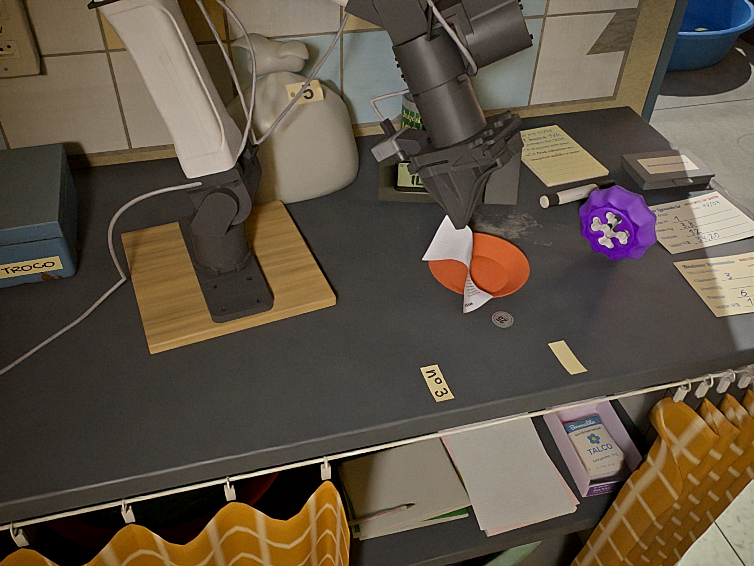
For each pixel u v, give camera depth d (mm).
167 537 883
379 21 597
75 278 825
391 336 765
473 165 658
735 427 788
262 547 754
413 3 579
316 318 784
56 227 773
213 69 965
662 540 1026
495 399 701
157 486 640
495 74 1089
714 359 756
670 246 899
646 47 1138
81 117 960
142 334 758
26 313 778
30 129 952
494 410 706
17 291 805
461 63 640
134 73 939
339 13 960
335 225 917
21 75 868
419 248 885
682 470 848
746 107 3140
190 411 681
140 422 669
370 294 816
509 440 1141
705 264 873
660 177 996
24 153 874
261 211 914
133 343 747
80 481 619
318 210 942
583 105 1181
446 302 809
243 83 990
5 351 734
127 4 598
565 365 737
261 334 762
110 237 728
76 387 700
